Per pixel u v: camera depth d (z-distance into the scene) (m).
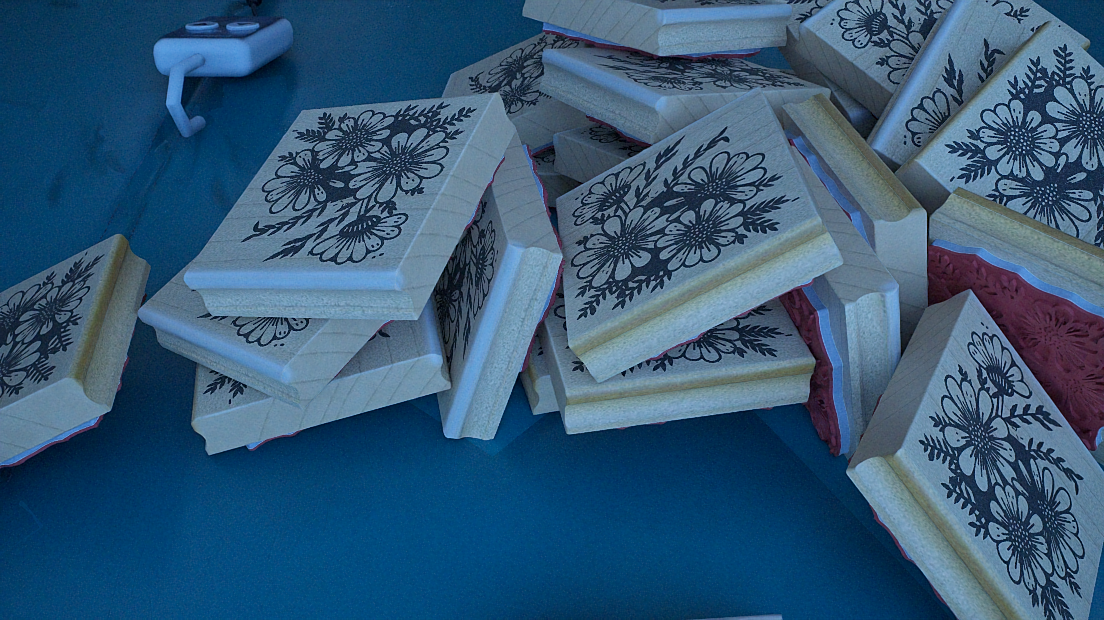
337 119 0.401
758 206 0.337
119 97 0.632
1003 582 0.301
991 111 0.391
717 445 0.399
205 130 0.603
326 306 0.348
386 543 0.365
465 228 0.366
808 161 0.401
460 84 0.572
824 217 0.366
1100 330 0.333
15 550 0.367
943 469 0.304
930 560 0.309
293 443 0.404
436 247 0.343
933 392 0.317
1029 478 0.333
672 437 0.403
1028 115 0.393
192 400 0.423
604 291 0.351
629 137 0.437
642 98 0.417
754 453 0.396
